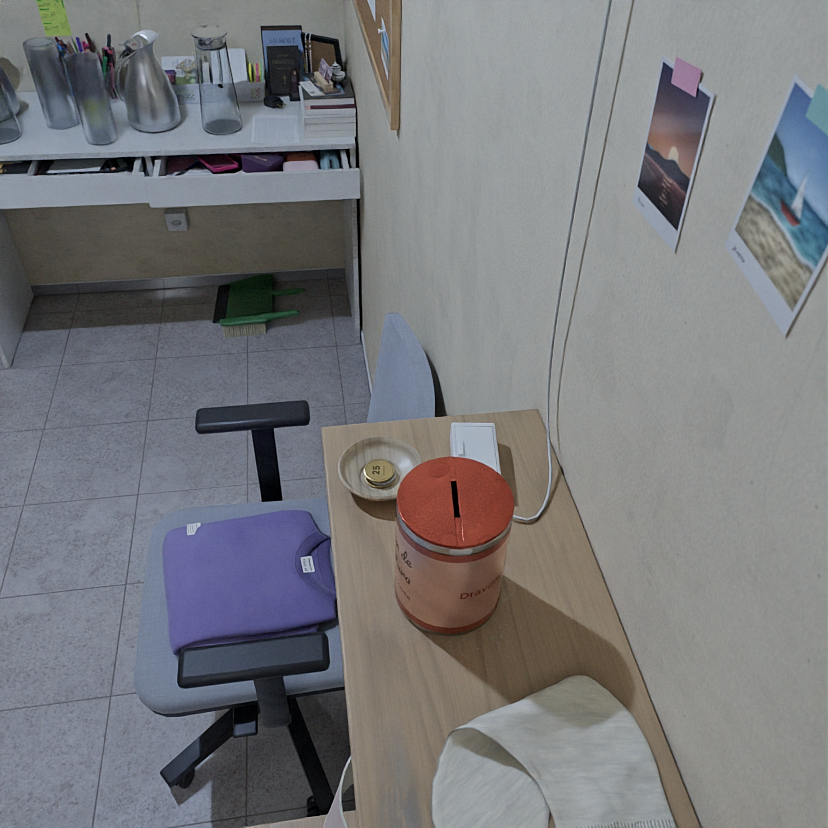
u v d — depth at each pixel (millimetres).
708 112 397
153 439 2506
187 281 3091
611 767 492
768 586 381
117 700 1882
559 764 492
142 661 1445
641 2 463
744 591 403
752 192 365
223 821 1695
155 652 1456
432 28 1093
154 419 2571
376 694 526
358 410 2627
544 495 656
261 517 1636
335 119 2338
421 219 1324
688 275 432
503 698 527
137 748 1802
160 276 3068
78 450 2463
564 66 596
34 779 1749
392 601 578
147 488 2358
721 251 397
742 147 372
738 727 421
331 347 2864
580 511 643
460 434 675
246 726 1440
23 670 1932
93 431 2524
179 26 2486
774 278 354
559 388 670
